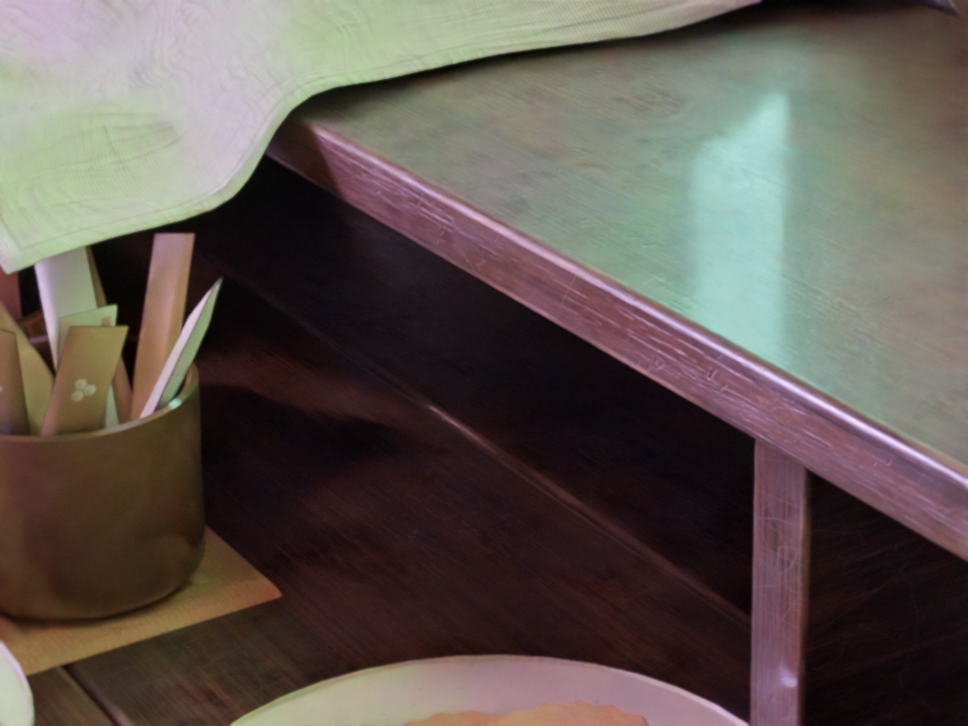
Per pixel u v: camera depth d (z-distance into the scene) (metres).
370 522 0.812
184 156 0.791
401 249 1.045
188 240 0.772
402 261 1.032
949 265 0.644
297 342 0.955
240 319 0.978
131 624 0.746
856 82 0.794
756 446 0.620
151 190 0.780
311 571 0.782
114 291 1.010
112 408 0.774
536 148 0.742
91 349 0.699
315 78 0.790
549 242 0.668
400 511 0.819
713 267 0.648
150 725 0.700
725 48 0.834
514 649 0.733
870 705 0.645
